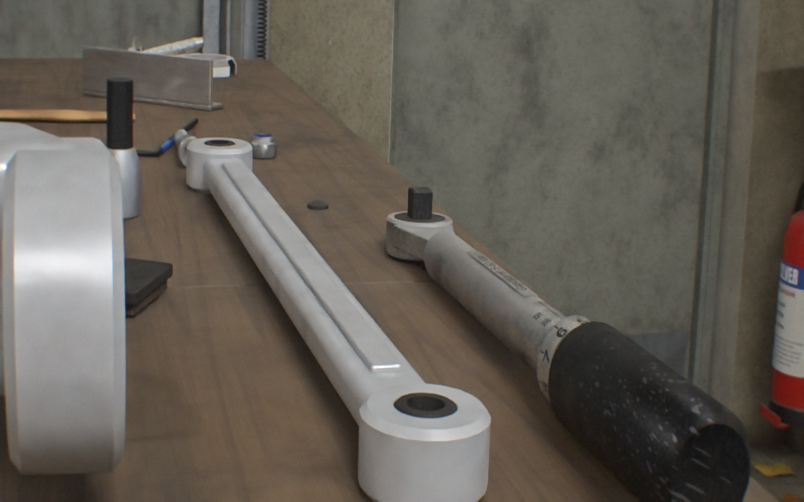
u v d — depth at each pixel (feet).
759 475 9.878
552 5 9.870
